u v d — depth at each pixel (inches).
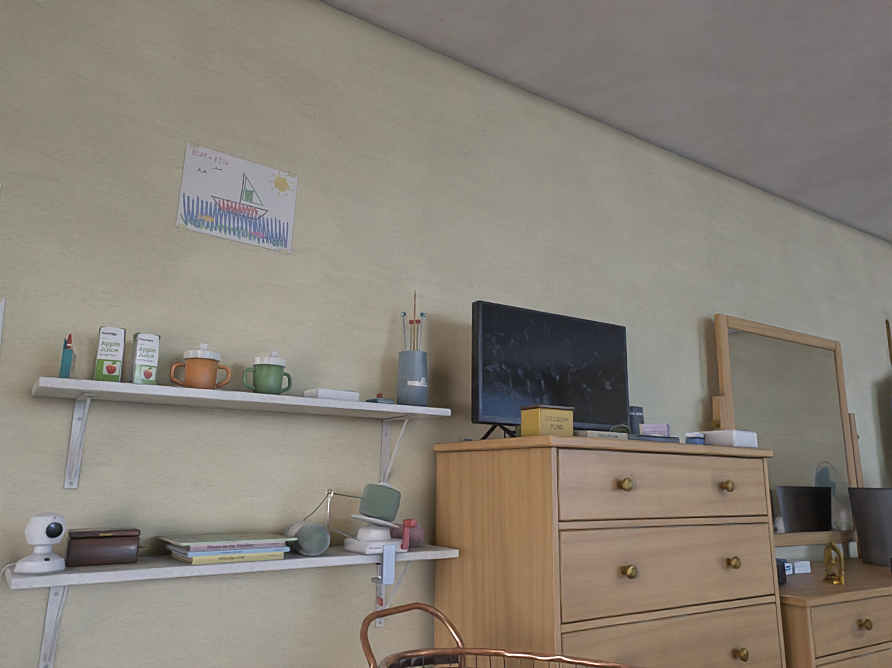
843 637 77.23
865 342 135.37
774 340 111.71
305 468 65.85
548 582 56.59
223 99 67.33
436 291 78.19
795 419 111.32
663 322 100.80
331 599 65.21
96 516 55.33
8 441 52.86
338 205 72.71
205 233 64.04
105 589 54.88
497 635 61.09
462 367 78.51
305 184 70.89
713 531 68.77
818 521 110.07
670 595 63.67
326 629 64.48
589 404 76.29
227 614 59.73
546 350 74.20
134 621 55.66
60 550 53.61
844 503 115.43
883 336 140.13
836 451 116.82
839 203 128.37
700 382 103.46
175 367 57.60
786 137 104.20
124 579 48.12
